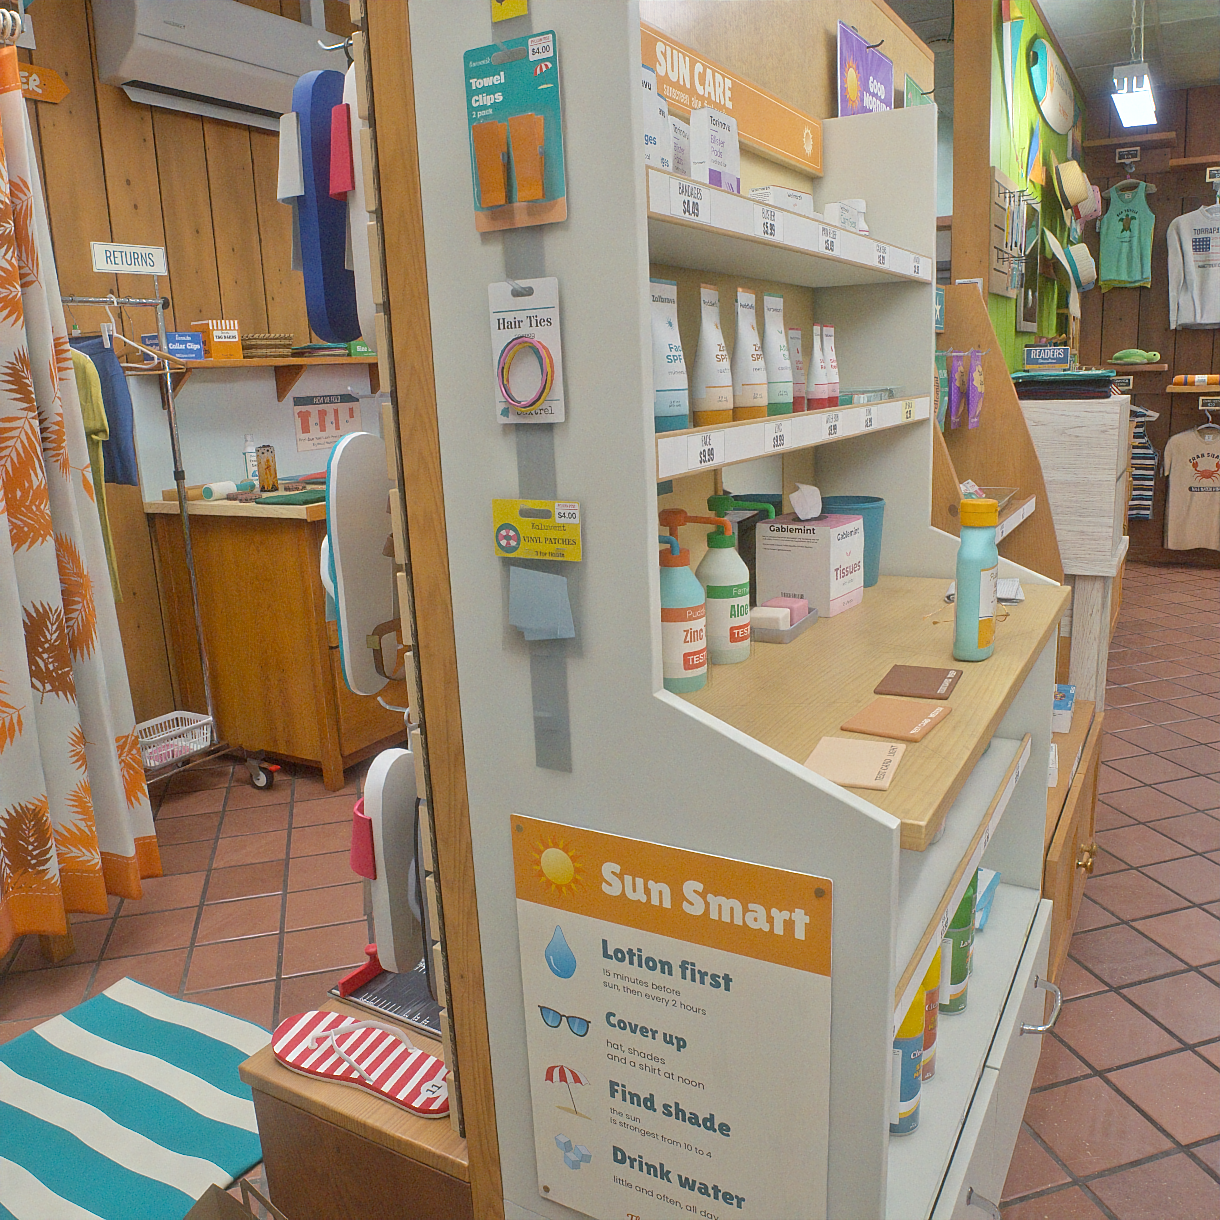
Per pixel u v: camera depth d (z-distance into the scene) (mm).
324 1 3833
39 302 2012
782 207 1099
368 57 833
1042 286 4768
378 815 1131
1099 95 5761
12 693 2050
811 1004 818
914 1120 1126
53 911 2142
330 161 996
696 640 1085
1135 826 2734
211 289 3521
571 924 925
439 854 993
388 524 1122
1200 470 5794
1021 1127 1669
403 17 808
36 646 2130
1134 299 5970
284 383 3750
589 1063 952
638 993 904
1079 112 5434
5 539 1992
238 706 3382
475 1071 1037
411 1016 1332
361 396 1134
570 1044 959
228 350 3424
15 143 1953
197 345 3314
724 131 957
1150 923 2258
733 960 846
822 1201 855
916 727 944
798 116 1455
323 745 3197
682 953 870
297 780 3333
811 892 796
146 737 3441
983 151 3521
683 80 1146
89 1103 1799
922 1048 1114
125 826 2260
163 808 3145
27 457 2042
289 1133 1232
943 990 1330
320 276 1007
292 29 3458
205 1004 2116
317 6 3730
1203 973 2061
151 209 3290
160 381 3343
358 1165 1176
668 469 825
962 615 1148
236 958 2290
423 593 929
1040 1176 1561
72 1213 1543
